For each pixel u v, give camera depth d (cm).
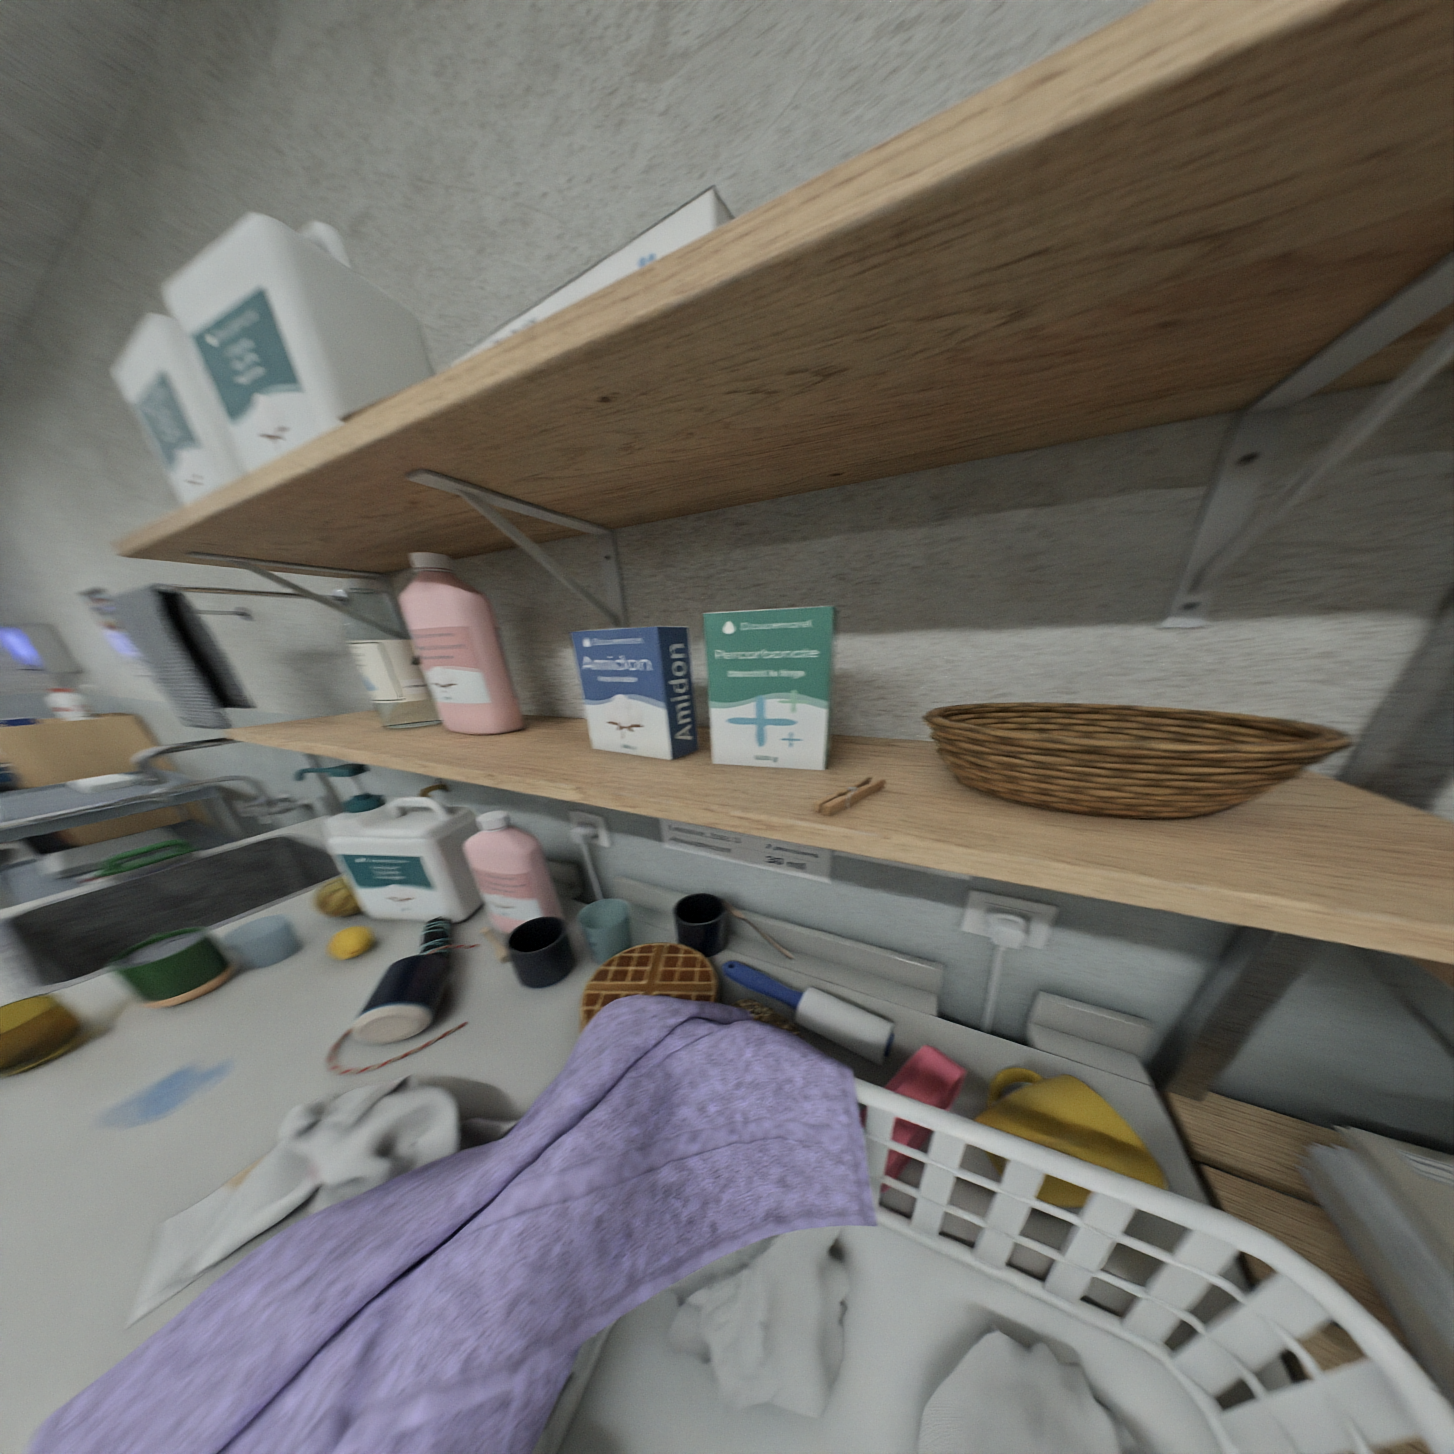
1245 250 15.5
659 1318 28.8
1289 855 19.6
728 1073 31.3
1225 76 10.6
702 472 34.0
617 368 21.0
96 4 47.0
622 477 34.4
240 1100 44.2
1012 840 21.9
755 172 32.4
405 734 56.3
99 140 59.2
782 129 30.9
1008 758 24.1
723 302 17.1
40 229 71.0
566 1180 24.2
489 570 61.3
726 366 21.1
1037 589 35.3
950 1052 46.9
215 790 154.8
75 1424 18.7
